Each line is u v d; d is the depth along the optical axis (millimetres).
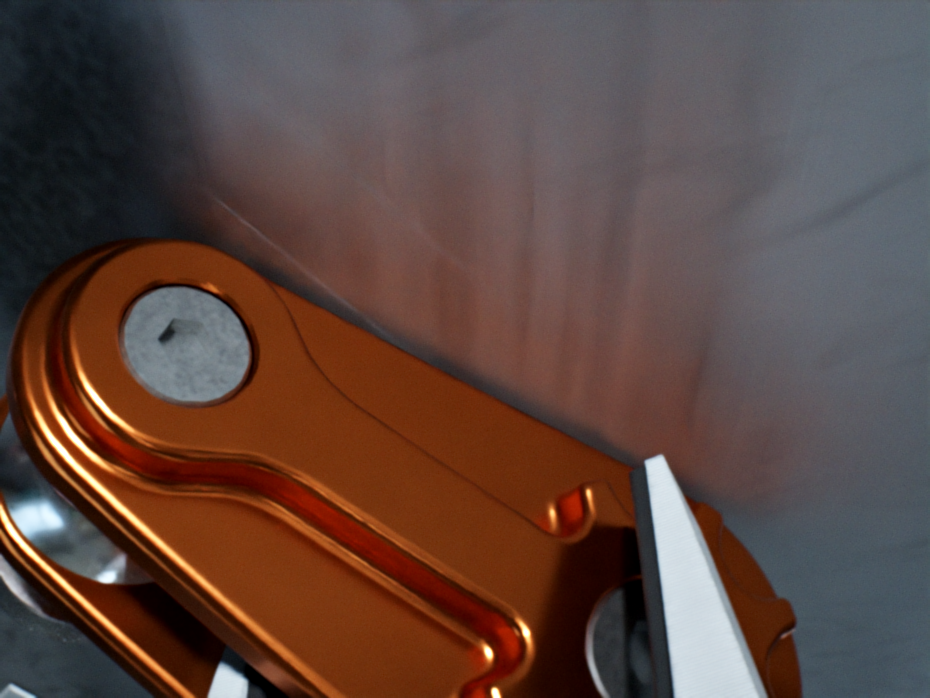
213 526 120
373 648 118
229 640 118
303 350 128
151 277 127
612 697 117
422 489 123
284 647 115
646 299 124
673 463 141
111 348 121
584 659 118
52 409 121
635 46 104
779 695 129
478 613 120
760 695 99
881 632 152
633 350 130
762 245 115
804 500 138
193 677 136
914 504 132
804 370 124
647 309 125
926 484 129
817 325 119
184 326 126
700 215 115
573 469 138
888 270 111
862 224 109
